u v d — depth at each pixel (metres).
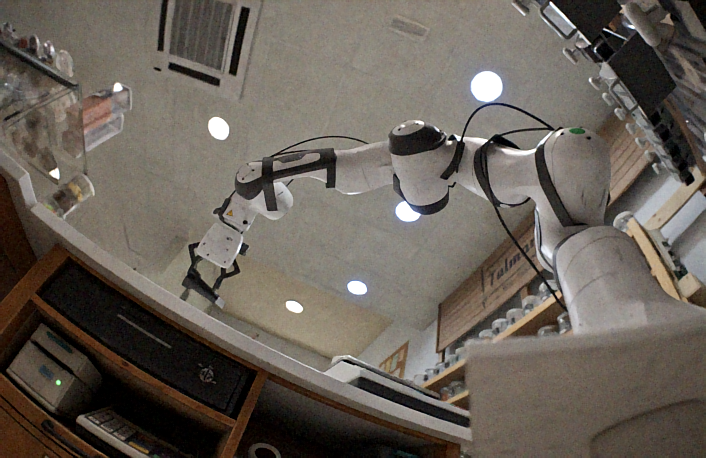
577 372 0.137
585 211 0.373
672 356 0.113
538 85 1.757
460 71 1.853
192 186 3.096
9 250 0.494
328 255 3.256
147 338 0.492
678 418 0.135
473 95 1.927
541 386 0.152
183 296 4.240
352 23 1.814
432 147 0.592
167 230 3.703
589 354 0.125
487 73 1.809
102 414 0.432
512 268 2.305
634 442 0.151
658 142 0.840
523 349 0.139
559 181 0.374
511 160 0.481
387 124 2.226
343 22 1.821
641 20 0.255
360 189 0.753
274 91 2.248
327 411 0.648
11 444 0.253
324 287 3.616
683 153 0.826
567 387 0.148
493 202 0.454
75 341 0.474
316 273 3.491
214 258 0.783
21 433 0.276
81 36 2.158
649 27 0.255
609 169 0.346
